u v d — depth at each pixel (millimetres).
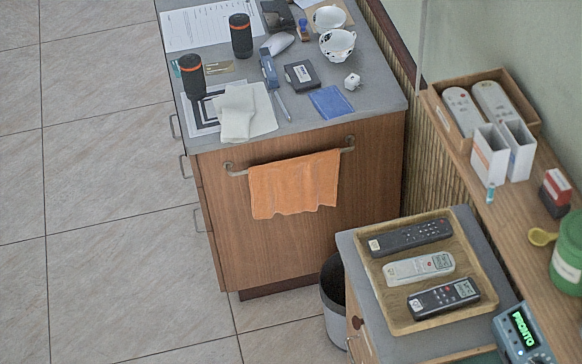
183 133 2060
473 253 1660
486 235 1780
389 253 1692
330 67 2204
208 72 2220
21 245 2825
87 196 2967
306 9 2389
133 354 2496
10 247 2822
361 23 2333
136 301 2632
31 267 2755
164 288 2661
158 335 2538
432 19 1827
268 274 2515
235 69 2223
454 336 1561
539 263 1199
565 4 1202
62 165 3087
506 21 1429
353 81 2113
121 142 3154
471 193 1315
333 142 2149
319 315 2553
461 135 1339
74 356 2503
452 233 1713
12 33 3708
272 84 2143
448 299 1587
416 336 1567
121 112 3276
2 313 2630
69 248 2803
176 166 3045
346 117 2078
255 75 2200
